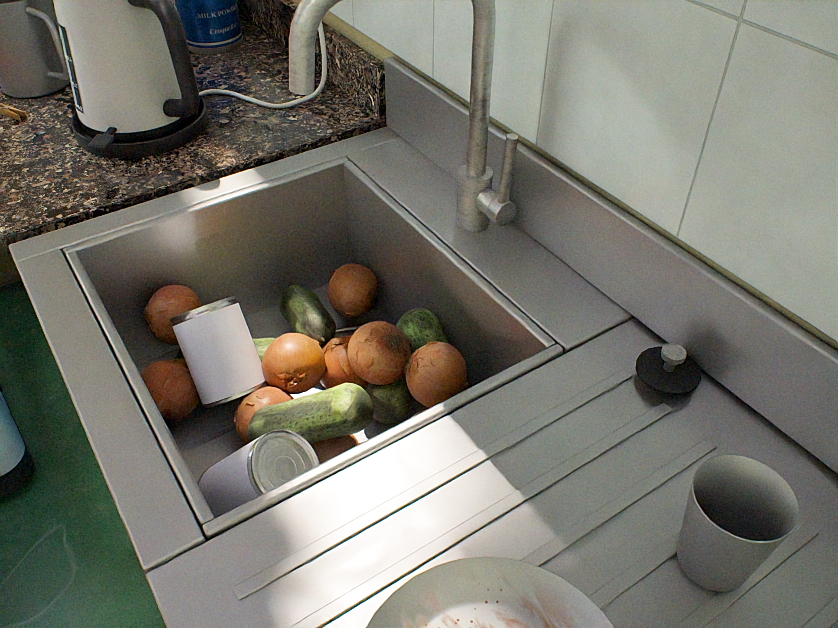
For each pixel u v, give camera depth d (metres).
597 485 0.610
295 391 0.866
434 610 0.524
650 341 0.736
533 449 0.637
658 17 0.606
